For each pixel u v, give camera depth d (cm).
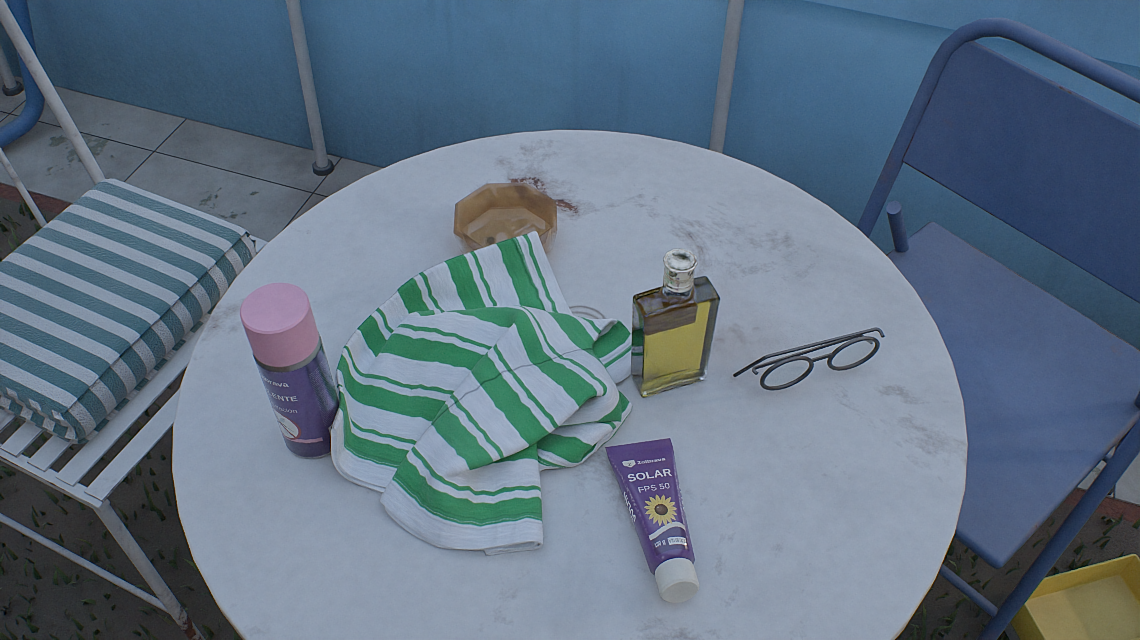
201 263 131.4
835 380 93.0
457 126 207.0
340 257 103.4
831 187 185.3
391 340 92.9
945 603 155.9
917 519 83.5
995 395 126.3
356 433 88.5
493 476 84.4
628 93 187.0
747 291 100.2
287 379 79.2
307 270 102.3
